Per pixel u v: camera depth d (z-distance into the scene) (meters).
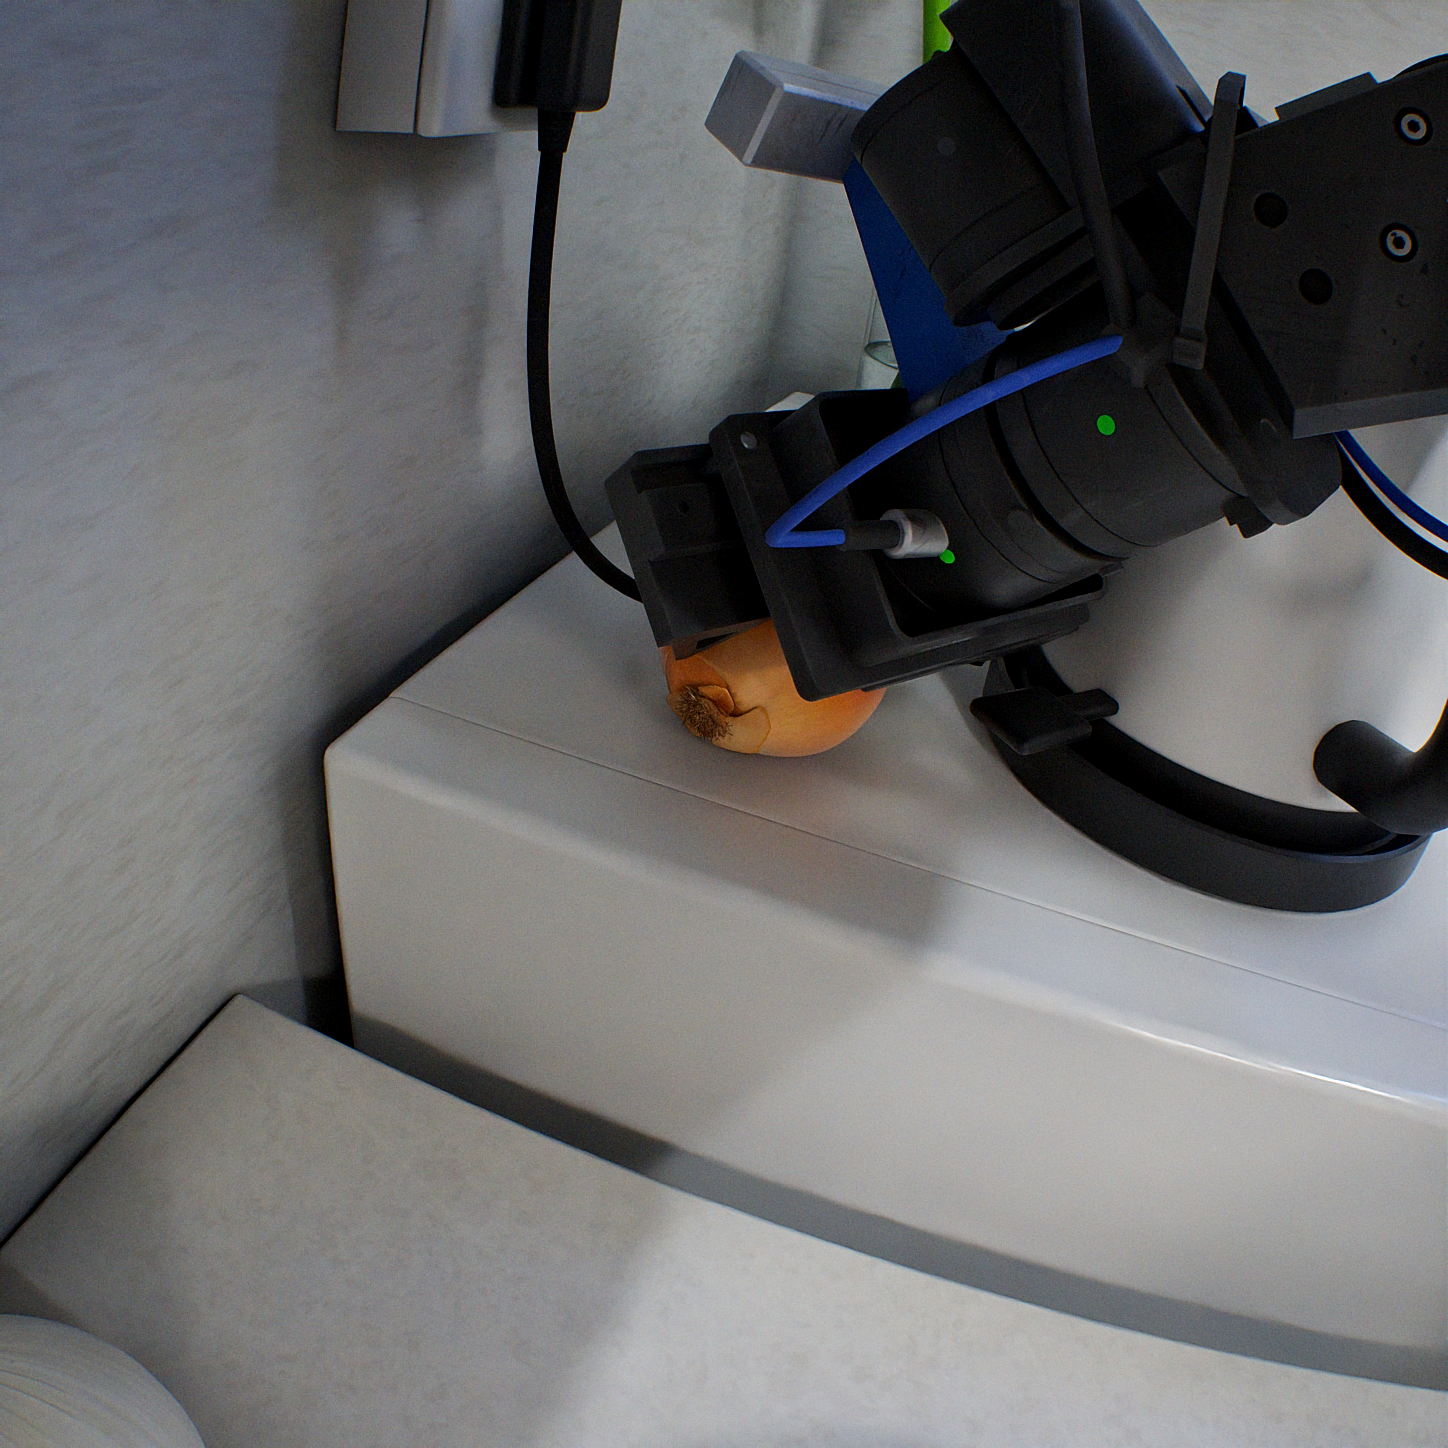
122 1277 0.264
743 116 0.256
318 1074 0.342
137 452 0.255
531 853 0.325
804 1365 0.281
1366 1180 0.281
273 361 0.295
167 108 0.217
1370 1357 0.316
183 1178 0.298
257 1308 0.268
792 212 0.696
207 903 0.342
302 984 0.415
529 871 0.329
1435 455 0.270
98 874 0.286
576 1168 0.329
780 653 0.318
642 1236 0.312
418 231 0.337
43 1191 0.282
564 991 0.349
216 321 0.266
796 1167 0.354
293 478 0.323
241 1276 0.275
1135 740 0.340
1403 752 0.278
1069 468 0.222
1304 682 0.305
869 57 0.633
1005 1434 0.266
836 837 0.336
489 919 0.345
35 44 0.171
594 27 0.273
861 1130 0.335
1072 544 0.240
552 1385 0.266
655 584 0.275
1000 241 0.207
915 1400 0.274
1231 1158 0.293
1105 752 0.350
